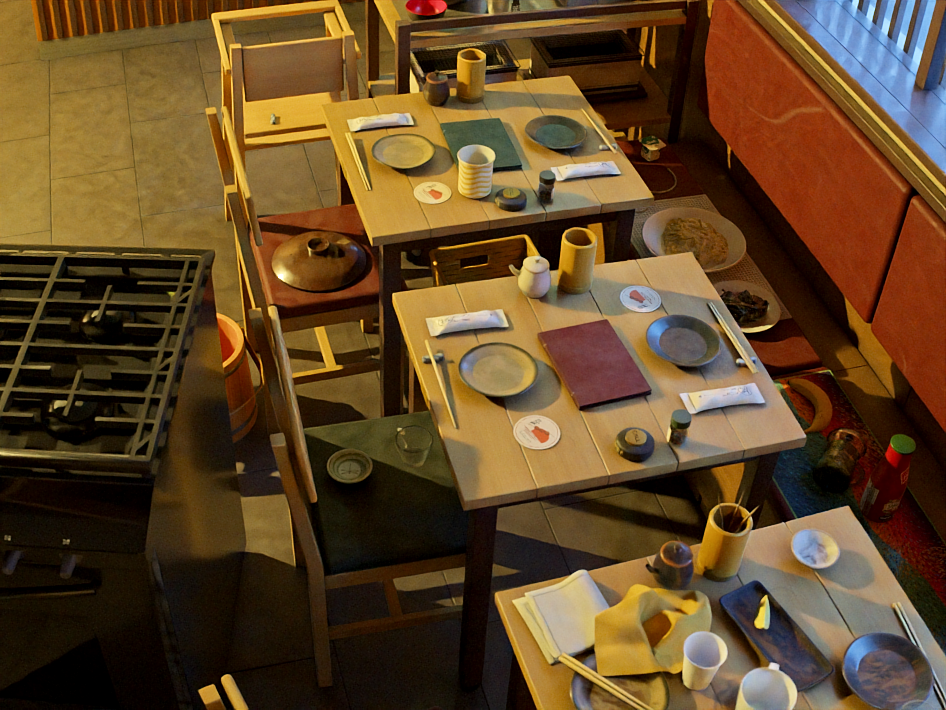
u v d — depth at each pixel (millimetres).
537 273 2592
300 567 2956
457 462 2283
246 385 3214
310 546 2366
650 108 3713
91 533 1889
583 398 2402
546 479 2258
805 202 3056
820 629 2018
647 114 3686
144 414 1995
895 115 2610
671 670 1937
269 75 3315
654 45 3926
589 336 2538
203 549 2421
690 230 3192
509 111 3209
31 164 4207
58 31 4696
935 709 1898
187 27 4858
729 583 2089
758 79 3185
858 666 1951
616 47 3774
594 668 1939
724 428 2369
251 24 4929
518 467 2279
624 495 3163
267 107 3528
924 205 2568
